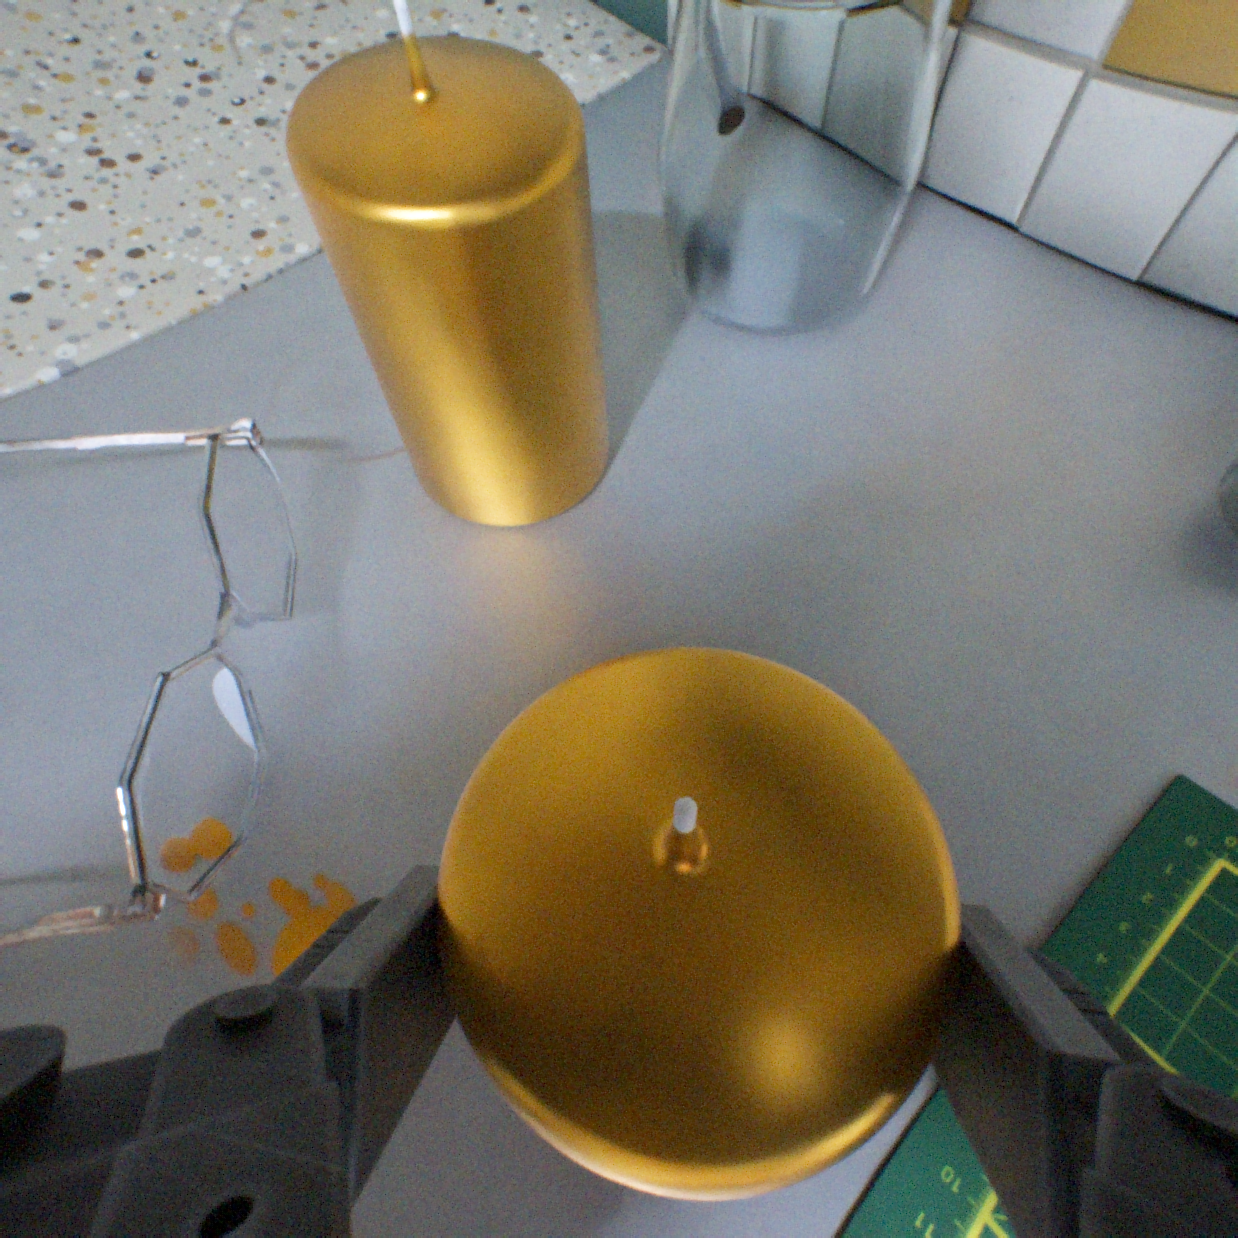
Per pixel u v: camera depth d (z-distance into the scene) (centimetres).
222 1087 6.9
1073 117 30.0
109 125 38.0
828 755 11.0
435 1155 18.3
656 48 41.2
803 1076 9.2
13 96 38.5
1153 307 31.1
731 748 10.9
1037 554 25.8
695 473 27.9
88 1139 7.2
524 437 23.4
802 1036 9.3
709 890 9.9
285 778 22.7
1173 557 25.6
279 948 20.4
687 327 31.5
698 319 31.8
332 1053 8.3
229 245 34.4
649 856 10.1
